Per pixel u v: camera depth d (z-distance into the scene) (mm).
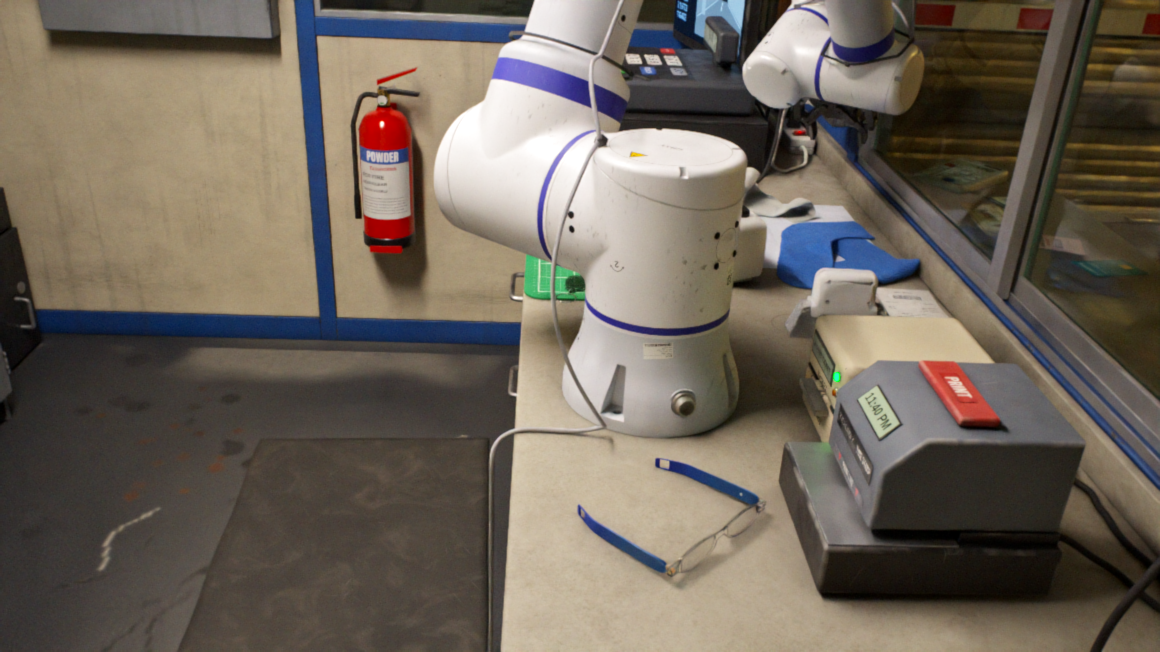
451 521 2300
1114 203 4460
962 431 779
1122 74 4209
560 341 966
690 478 963
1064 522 926
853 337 1002
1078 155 4353
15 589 2046
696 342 1011
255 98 2771
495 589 2112
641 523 896
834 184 1847
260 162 2853
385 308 3071
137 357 2955
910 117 4265
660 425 1020
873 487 795
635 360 1012
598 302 1020
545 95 1049
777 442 1029
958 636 783
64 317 3045
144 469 2446
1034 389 847
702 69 1928
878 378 865
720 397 1044
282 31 2693
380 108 2677
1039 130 1164
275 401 2764
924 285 1428
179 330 3077
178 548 2185
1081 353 1097
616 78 1077
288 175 2873
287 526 2261
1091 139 4321
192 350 3010
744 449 1014
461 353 3071
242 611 2007
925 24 3393
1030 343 1156
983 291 1285
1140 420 982
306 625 1984
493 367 2999
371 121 2659
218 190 2886
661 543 871
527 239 1064
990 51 4149
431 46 2722
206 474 2439
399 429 2663
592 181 989
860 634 780
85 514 2277
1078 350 1104
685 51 2091
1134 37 3439
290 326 3082
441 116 2809
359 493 2388
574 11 1060
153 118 2787
